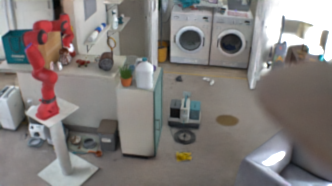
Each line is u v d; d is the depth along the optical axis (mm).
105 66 2720
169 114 3581
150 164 3048
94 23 3420
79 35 3028
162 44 5078
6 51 2799
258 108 3928
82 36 3110
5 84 4292
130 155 3112
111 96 3141
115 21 3796
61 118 2400
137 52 4589
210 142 3354
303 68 159
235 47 4873
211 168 3015
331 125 96
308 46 4119
